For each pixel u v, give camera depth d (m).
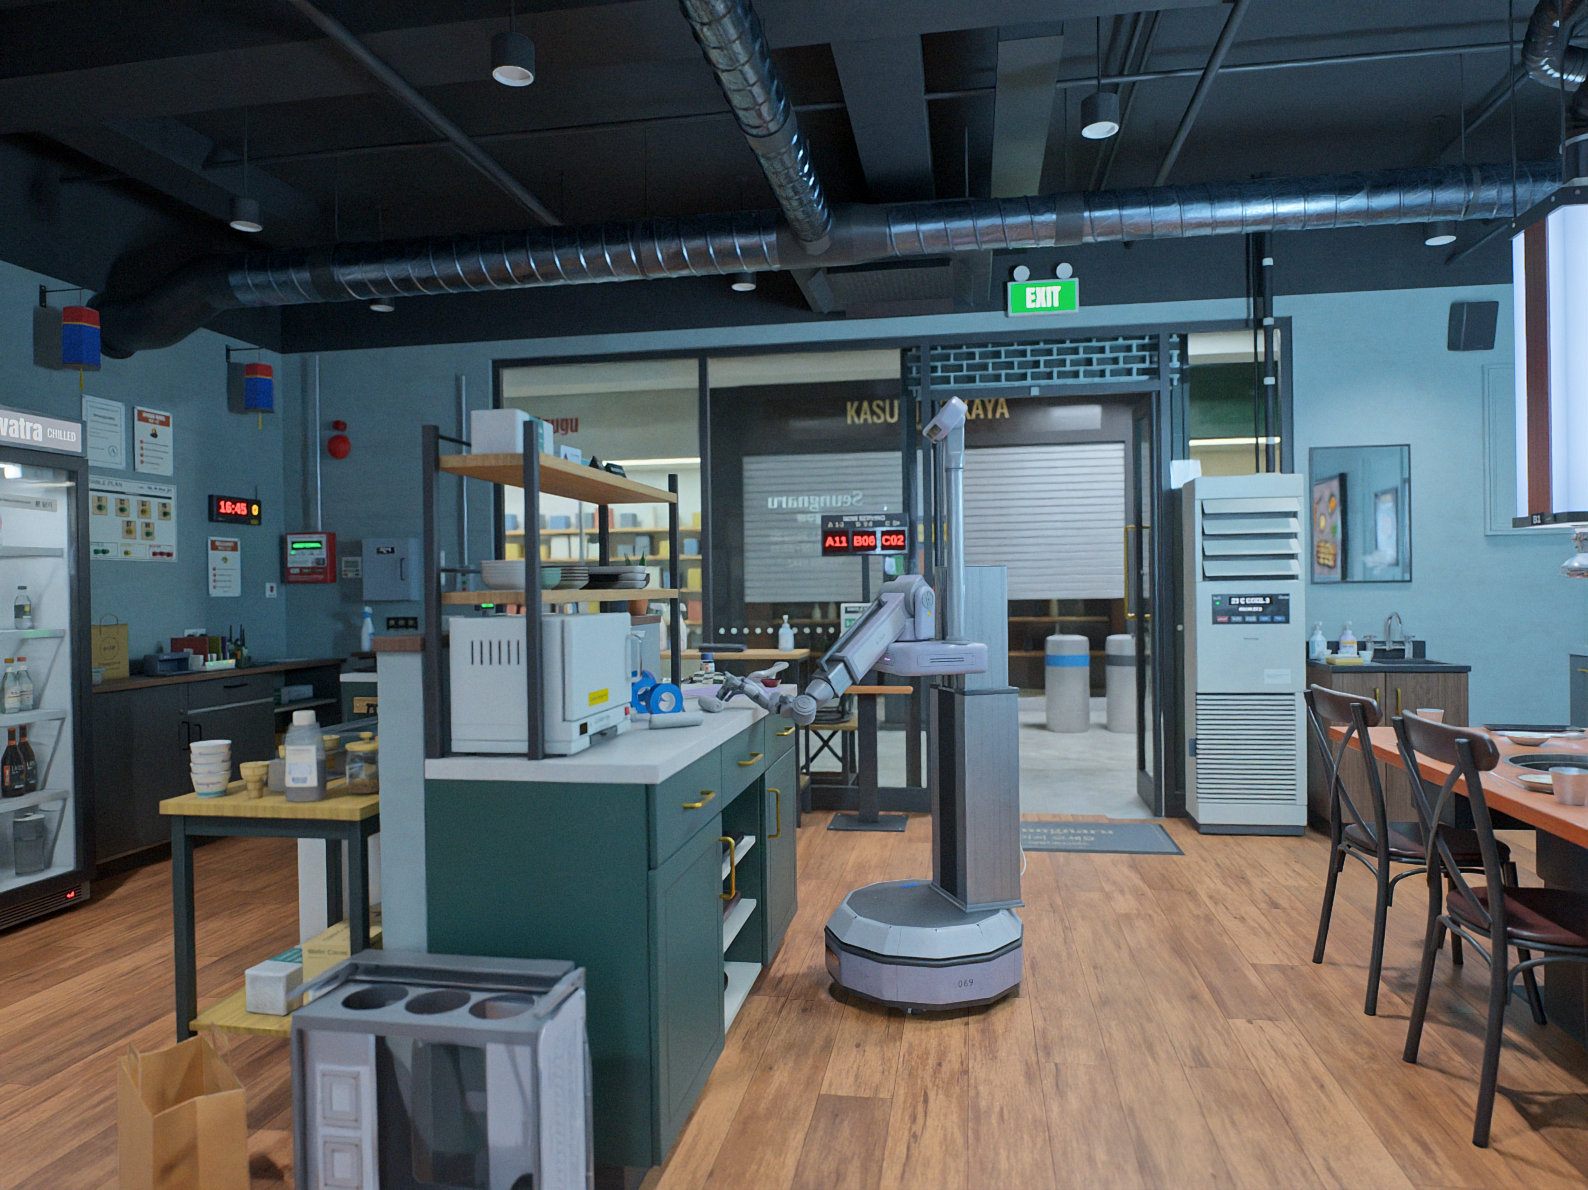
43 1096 2.455
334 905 2.652
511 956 1.999
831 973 3.076
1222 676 4.838
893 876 4.266
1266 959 3.256
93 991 3.115
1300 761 4.783
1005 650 3.075
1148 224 3.968
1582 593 4.890
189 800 2.135
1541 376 2.593
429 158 4.720
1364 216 3.857
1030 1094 2.417
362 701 3.935
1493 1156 2.114
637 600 3.456
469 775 2.010
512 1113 1.839
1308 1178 2.052
